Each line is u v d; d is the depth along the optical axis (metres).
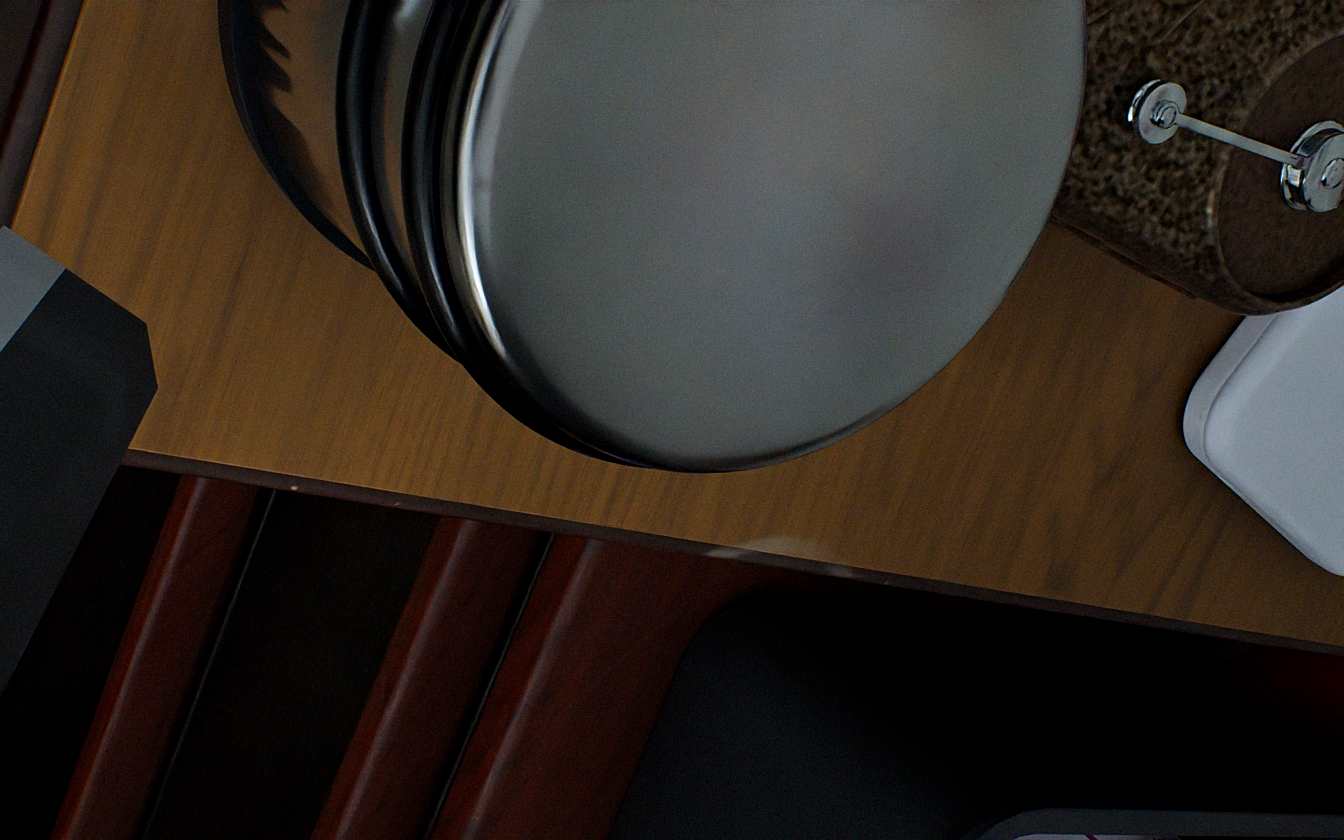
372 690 0.580
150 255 0.267
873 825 0.490
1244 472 0.390
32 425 0.069
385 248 0.232
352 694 0.648
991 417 0.364
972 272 0.245
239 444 0.287
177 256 0.269
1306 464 0.399
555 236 0.212
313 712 0.666
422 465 0.305
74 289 0.082
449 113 0.205
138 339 0.082
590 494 0.324
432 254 0.214
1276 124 0.311
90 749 0.731
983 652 0.598
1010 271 0.249
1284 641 0.445
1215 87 0.298
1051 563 0.390
